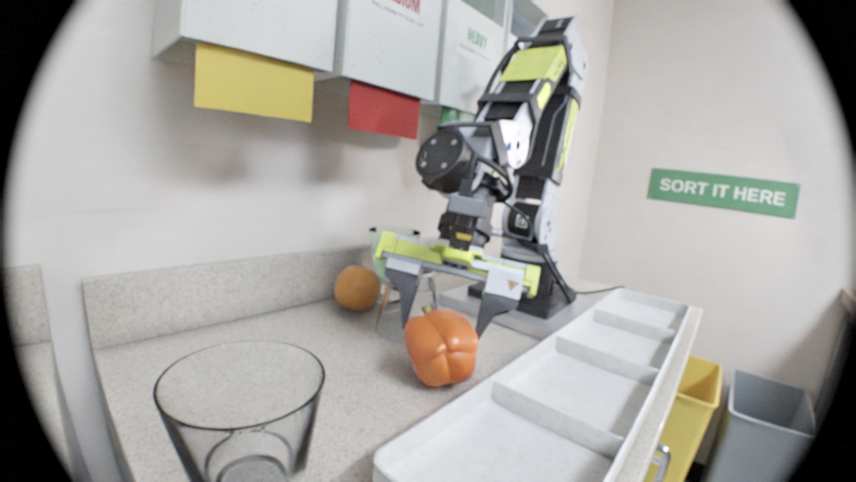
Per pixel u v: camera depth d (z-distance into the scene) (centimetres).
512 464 27.4
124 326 38.3
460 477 25.8
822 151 100.5
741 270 121.0
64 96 31.7
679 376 43.1
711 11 117.5
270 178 51.2
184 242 44.2
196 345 40.8
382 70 47.5
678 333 49.0
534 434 31.0
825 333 103.1
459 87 59.6
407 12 48.5
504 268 41.1
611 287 81.0
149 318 40.2
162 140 40.2
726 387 125.8
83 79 32.7
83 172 34.7
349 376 38.3
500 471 26.6
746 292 120.3
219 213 46.9
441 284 72.6
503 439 30.2
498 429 31.4
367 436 29.8
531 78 48.6
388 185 68.1
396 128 52.4
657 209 138.1
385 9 45.8
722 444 95.3
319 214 58.3
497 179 43.2
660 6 128.6
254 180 49.6
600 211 152.5
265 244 52.5
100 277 36.3
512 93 48.1
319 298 58.2
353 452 27.8
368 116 48.4
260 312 51.1
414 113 54.5
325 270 58.1
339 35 43.2
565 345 46.1
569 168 131.5
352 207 62.9
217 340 42.6
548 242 58.8
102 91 34.5
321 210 58.5
